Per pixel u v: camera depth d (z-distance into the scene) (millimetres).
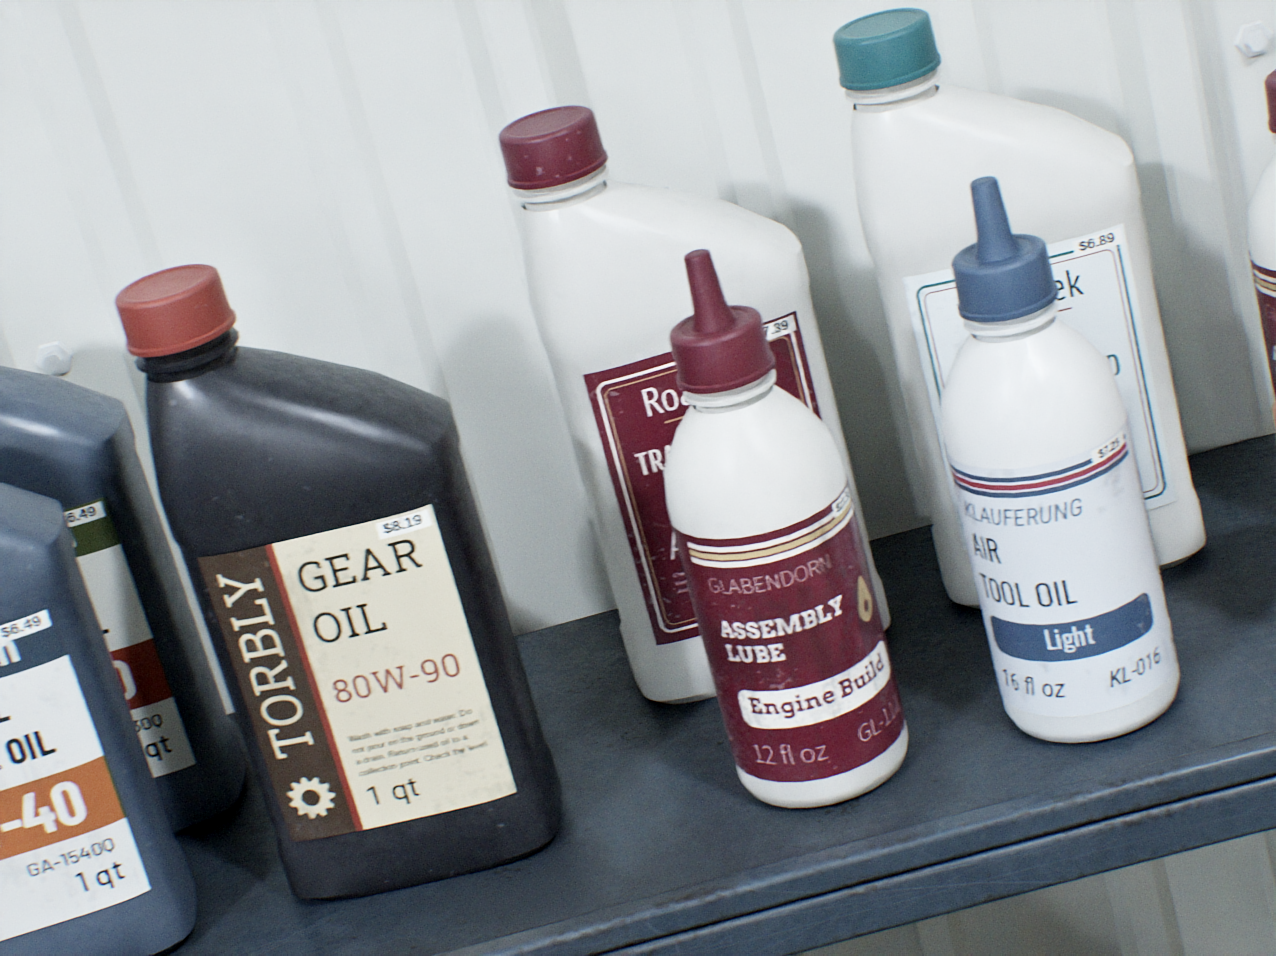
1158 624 1030
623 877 1032
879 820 1024
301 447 994
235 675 1031
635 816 1069
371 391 1009
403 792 1044
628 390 1086
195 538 1008
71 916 1045
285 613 1017
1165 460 1124
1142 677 1027
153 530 1118
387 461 995
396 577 1012
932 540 1220
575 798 1093
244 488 999
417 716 1032
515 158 1066
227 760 1145
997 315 987
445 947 1019
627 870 1035
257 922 1068
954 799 1025
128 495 1098
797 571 1002
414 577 1012
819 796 1035
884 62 1069
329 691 1029
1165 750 1021
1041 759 1035
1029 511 999
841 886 988
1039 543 1003
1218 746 991
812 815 1038
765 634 1011
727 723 1047
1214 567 1136
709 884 990
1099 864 993
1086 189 1080
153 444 1007
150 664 1115
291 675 1026
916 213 1082
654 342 1081
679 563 1113
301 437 994
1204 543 1146
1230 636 1083
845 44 1074
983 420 993
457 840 1051
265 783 1049
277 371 1004
